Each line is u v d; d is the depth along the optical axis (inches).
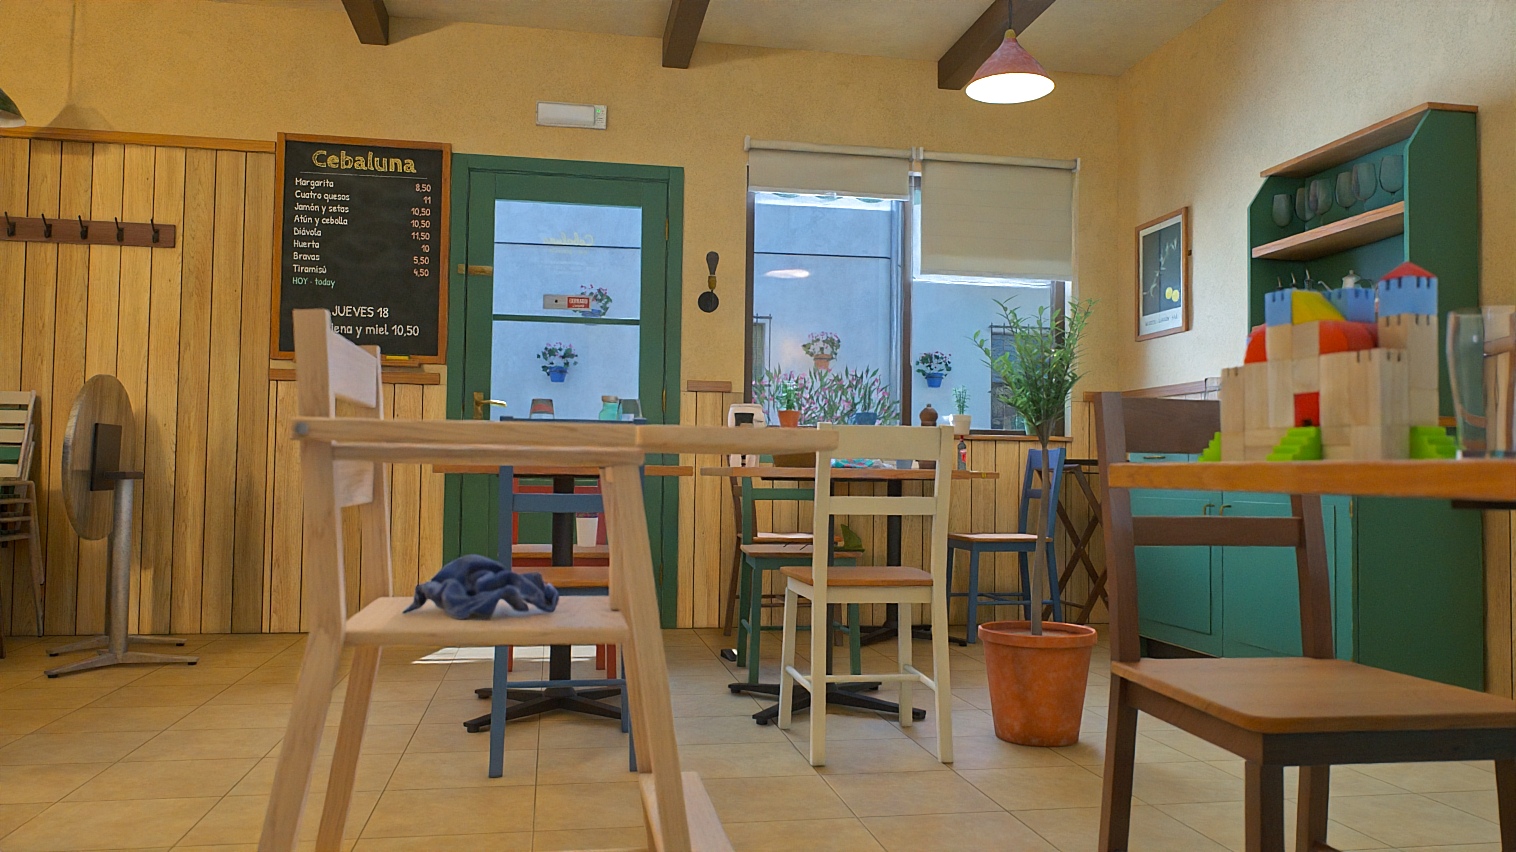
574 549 149.27
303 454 43.56
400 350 196.28
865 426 110.64
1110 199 222.13
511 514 105.79
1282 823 50.22
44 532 185.57
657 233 205.67
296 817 42.26
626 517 45.44
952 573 213.48
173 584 188.82
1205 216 192.32
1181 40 200.90
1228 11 186.89
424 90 199.12
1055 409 122.25
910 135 215.12
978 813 94.68
